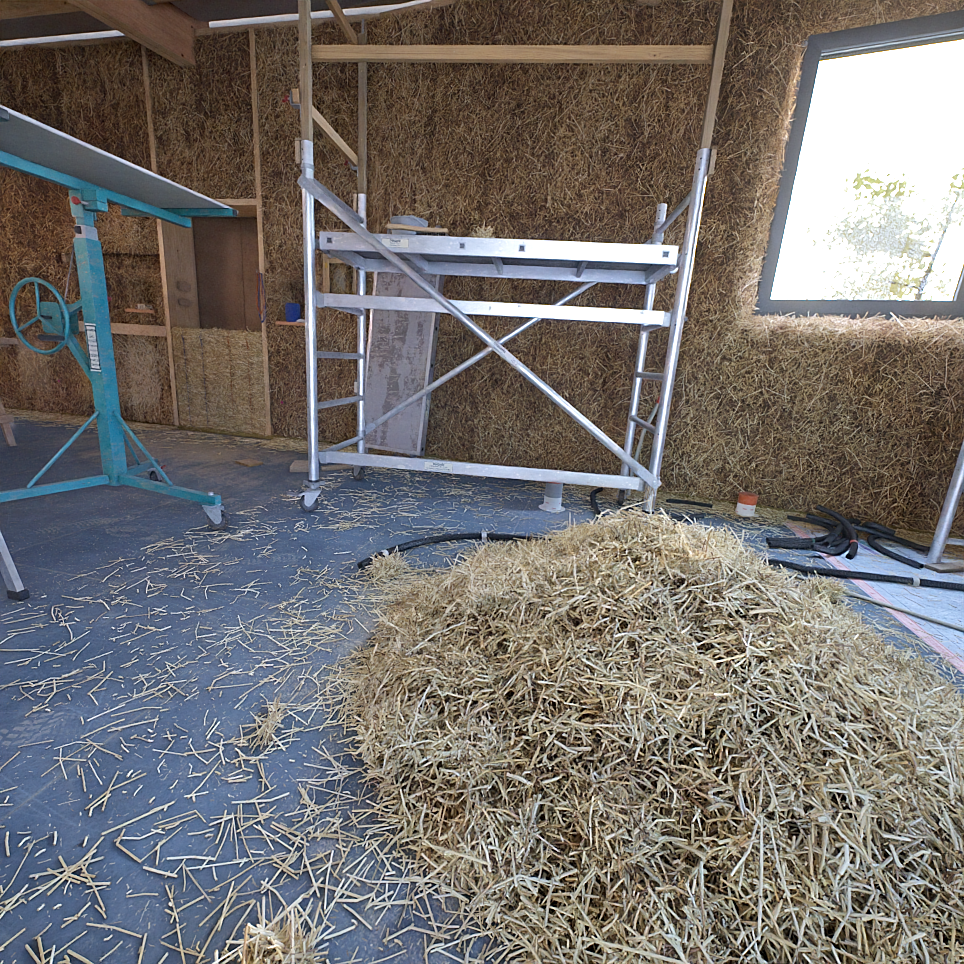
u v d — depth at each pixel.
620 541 1.426
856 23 2.604
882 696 0.942
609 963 0.671
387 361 3.823
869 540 2.671
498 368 3.705
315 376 2.438
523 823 0.830
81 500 2.565
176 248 4.467
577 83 3.108
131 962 0.681
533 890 0.764
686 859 0.797
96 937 0.707
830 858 0.730
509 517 2.744
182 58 3.811
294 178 3.916
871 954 0.652
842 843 0.750
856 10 2.552
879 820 0.807
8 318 4.979
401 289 3.740
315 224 4.023
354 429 4.338
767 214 2.921
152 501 2.622
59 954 0.685
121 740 1.055
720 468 3.265
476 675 1.056
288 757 1.039
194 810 0.906
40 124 1.601
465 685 1.102
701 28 2.820
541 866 0.782
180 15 3.747
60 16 3.870
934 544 2.403
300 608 1.632
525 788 0.927
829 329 2.834
